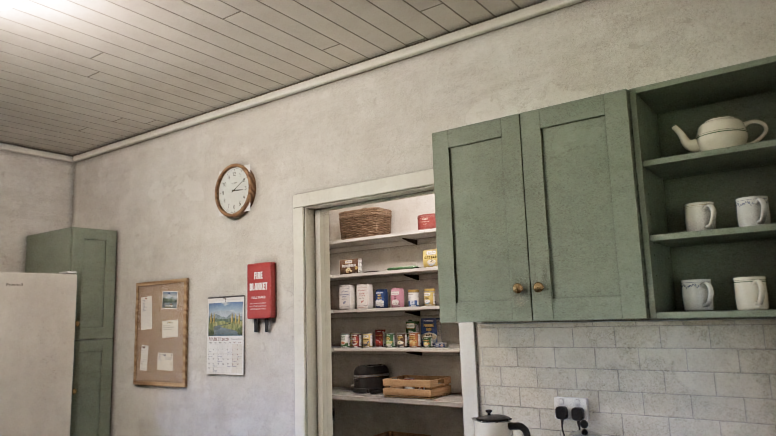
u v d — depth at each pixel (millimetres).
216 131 3654
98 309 3988
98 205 4321
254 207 3400
